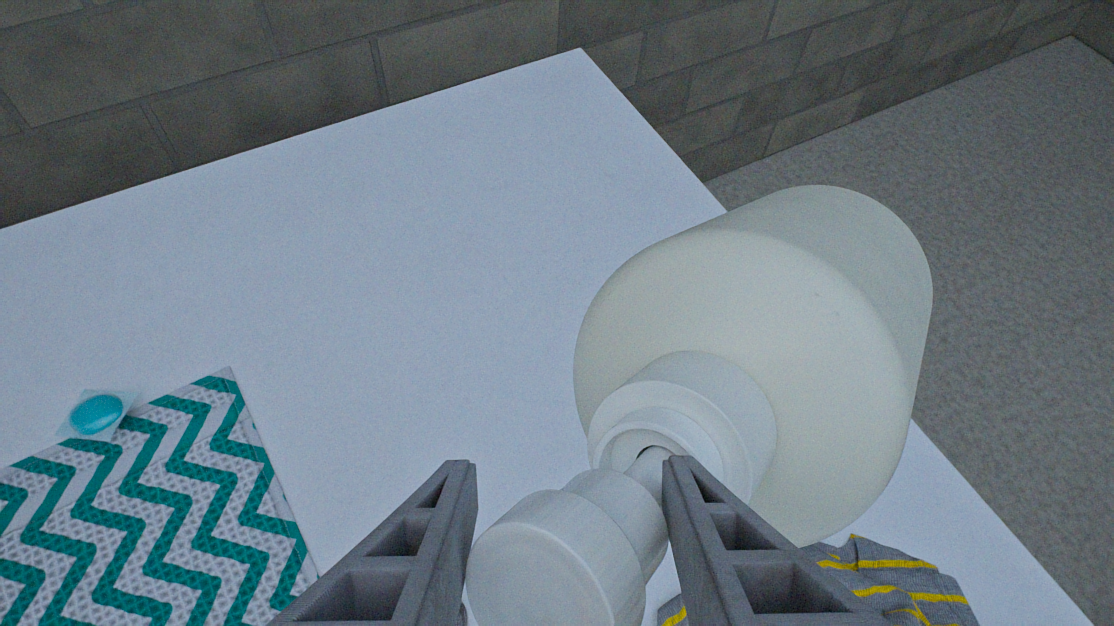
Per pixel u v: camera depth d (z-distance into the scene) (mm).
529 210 793
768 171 1880
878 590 539
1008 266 1729
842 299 137
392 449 625
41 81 861
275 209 777
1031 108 2082
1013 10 1976
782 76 1654
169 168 1039
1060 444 1460
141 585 549
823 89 1789
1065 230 1807
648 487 116
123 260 729
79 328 681
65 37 837
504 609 95
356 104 1119
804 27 1552
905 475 632
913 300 178
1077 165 1950
